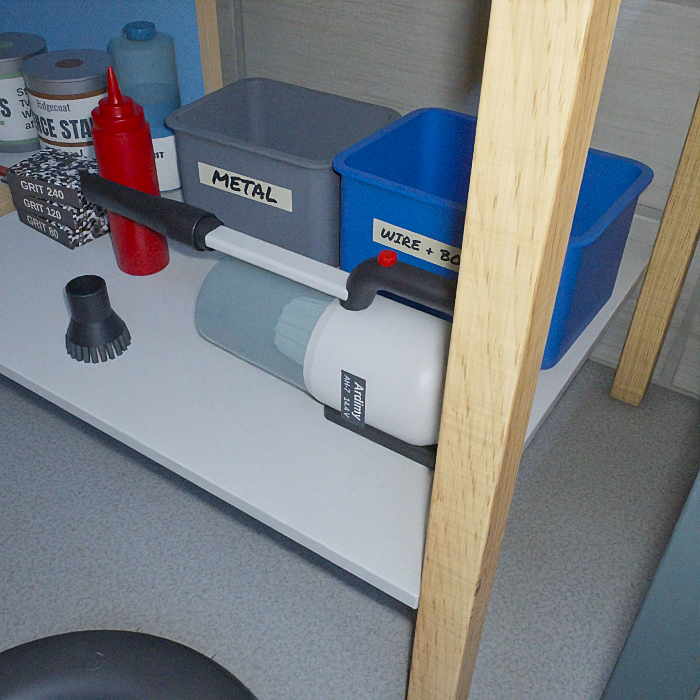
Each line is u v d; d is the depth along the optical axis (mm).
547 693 678
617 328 992
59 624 724
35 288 799
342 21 982
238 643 711
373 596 752
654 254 849
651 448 912
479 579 478
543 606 746
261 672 690
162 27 962
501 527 477
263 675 688
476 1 874
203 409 662
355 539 558
